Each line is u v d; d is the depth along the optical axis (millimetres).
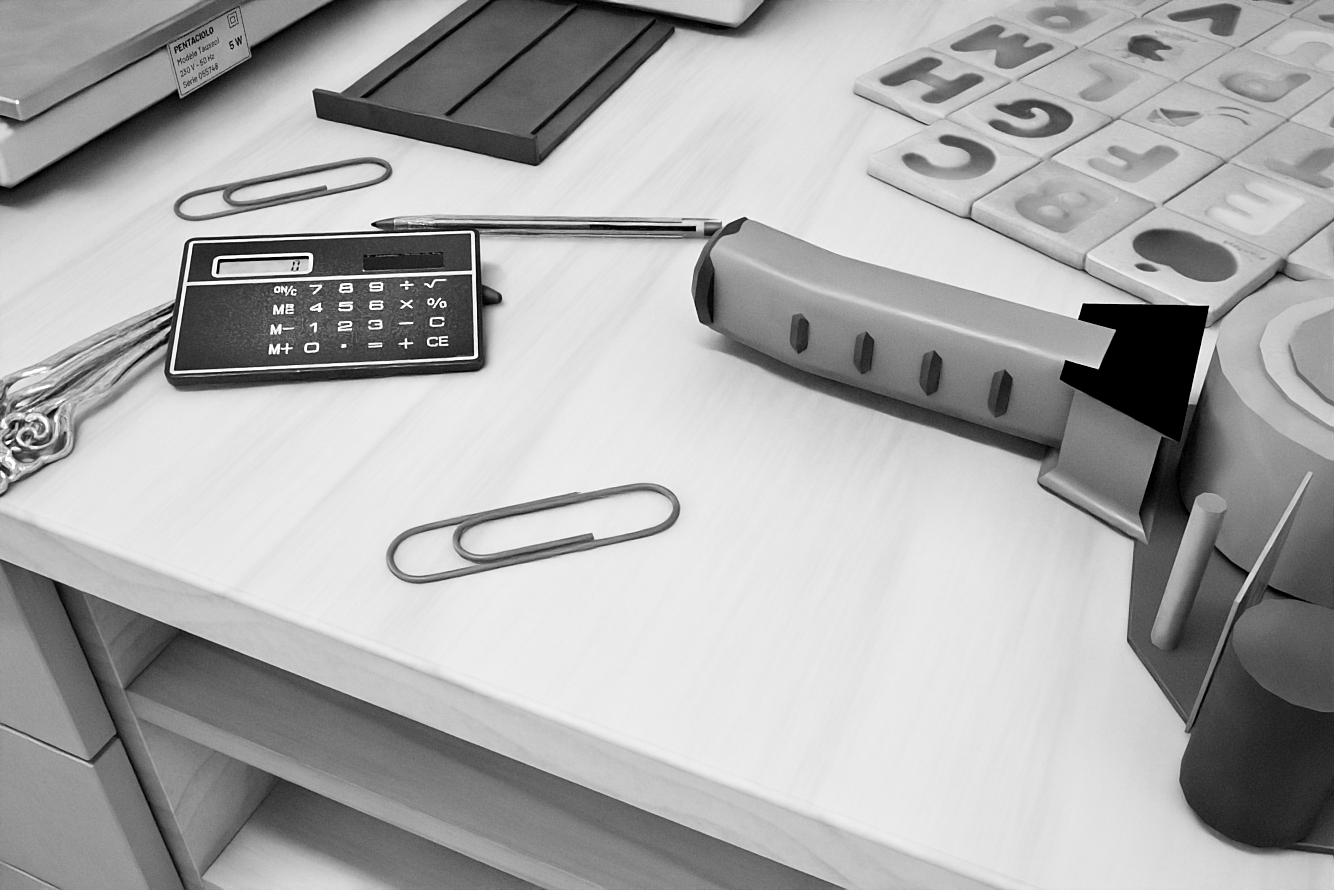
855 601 401
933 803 348
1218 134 605
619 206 573
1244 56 667
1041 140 600
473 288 504
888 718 368
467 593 403
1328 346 396
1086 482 429
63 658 545
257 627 407
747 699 373
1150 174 581
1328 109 625
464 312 497
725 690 375
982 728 366
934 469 446
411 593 403
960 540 421
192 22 606
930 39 701
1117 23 699
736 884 499
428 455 450
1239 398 386
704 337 501
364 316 492
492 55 675
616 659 384
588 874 502
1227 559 411
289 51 687
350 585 405
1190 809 346
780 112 638
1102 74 653
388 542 419
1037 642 389
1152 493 430
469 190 582
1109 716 369
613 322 508
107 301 518
